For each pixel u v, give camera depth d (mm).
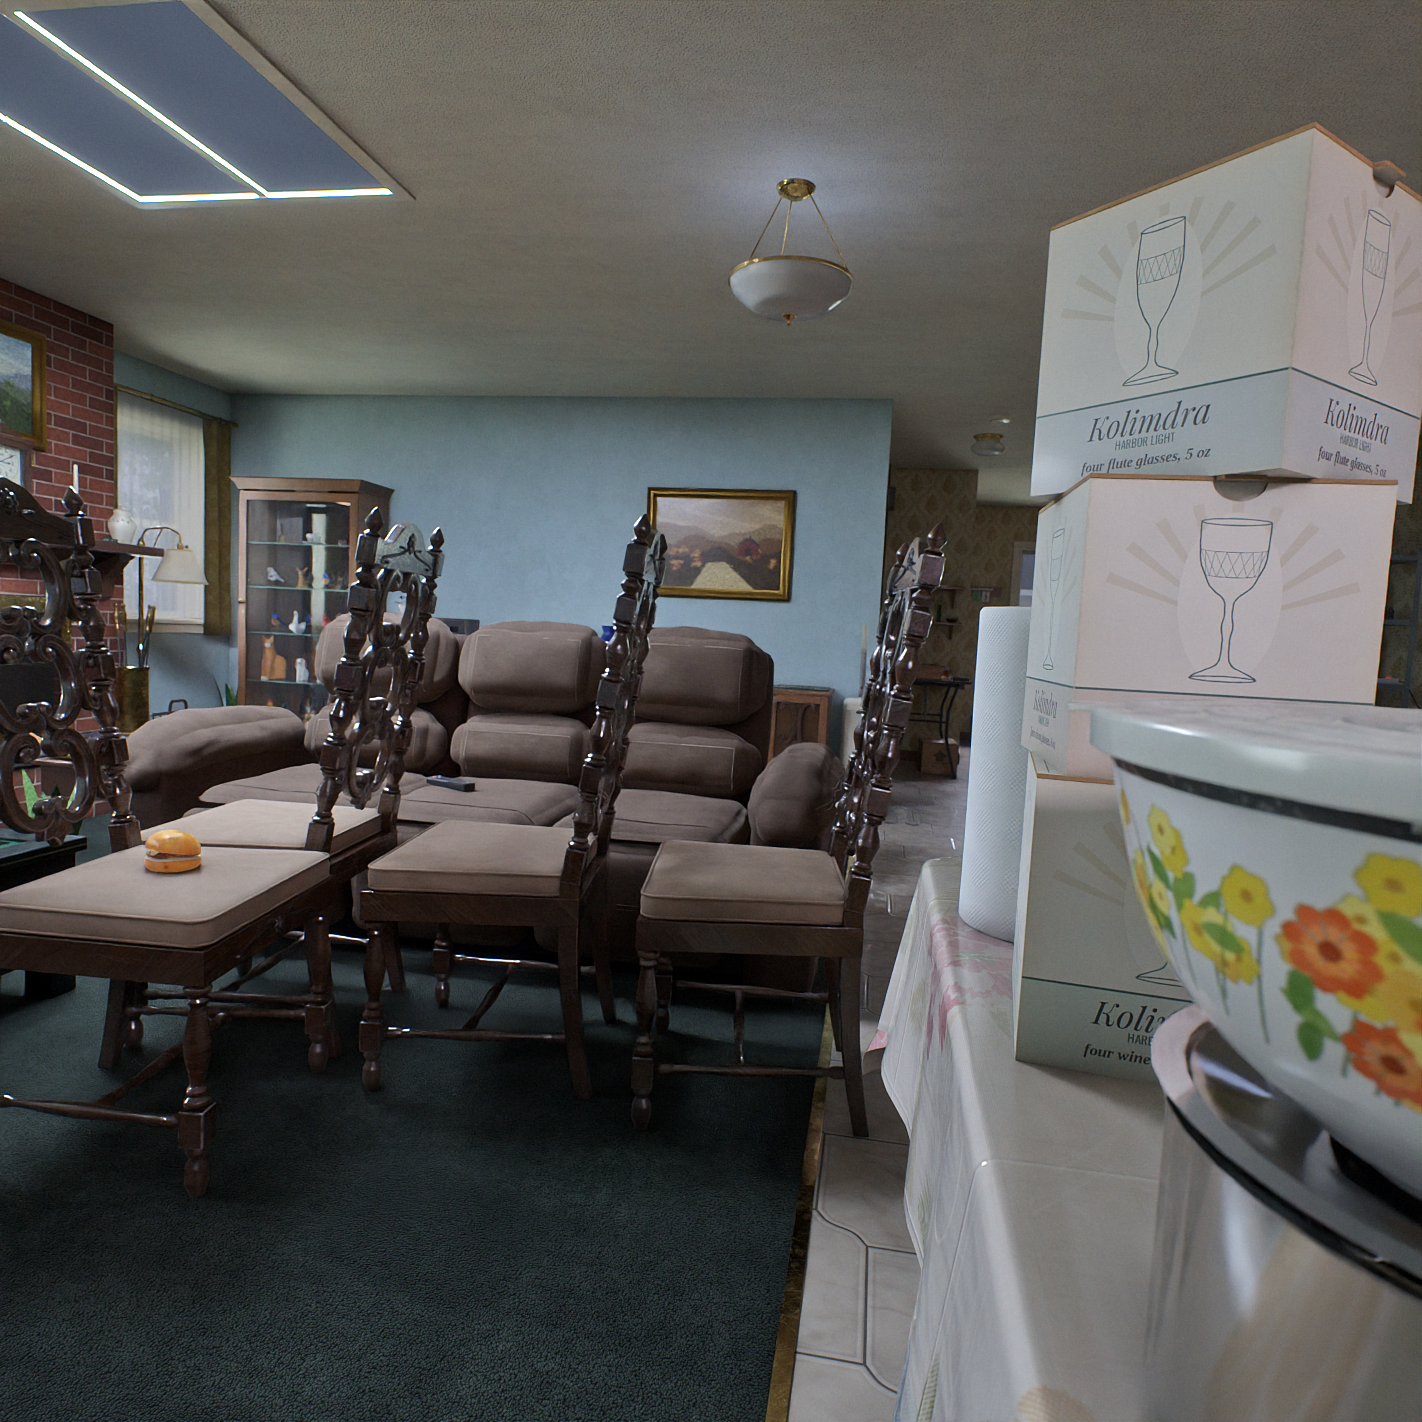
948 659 7786
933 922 843
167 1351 1260
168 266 3967
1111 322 572
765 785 2493
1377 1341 219
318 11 2232
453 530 6069
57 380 4527
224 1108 1878
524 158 2890
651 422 5796
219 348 5187
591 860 2251
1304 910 214
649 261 3651
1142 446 555
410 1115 1887
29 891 1626
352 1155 1737
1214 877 239
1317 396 503
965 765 7775
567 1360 1279
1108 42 2200
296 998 2113
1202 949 251
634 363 5071
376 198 3197
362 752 3226
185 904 1598
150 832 2097
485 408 5973
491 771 3184
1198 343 527
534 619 6017
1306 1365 234
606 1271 1459
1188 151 2658
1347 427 524
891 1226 1607
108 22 2338
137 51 2455
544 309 4272
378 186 3159
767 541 5712
